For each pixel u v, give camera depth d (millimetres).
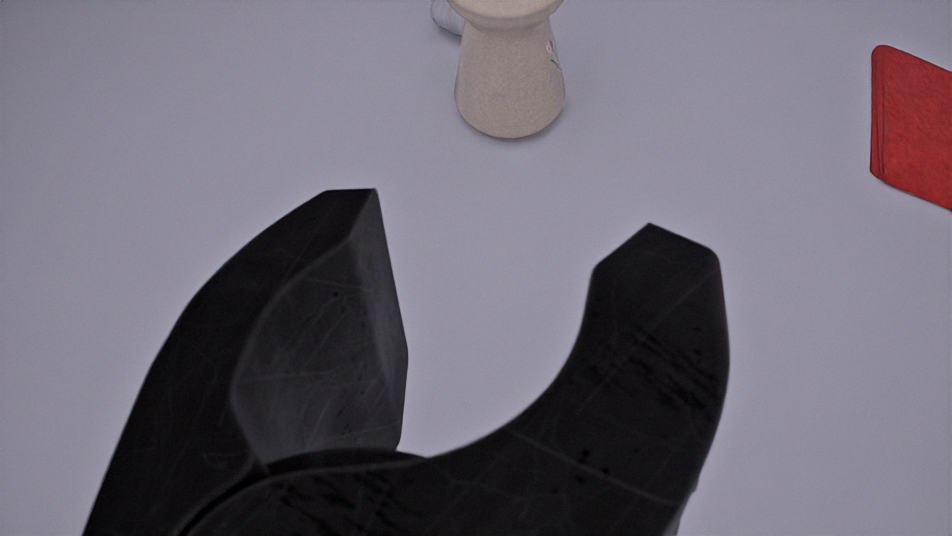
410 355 381
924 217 396
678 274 116
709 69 446
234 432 86
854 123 426
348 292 130
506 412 366
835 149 418
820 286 383
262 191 427
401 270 401
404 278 399
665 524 75
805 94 436
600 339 99
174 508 77
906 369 359
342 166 430
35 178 448
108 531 74
